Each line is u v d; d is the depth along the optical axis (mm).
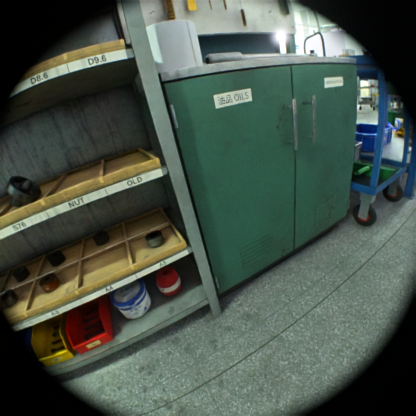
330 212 848
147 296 676
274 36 805
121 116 630
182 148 465
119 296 636
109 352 571
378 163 759
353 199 1184
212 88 443
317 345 557
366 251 818
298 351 558
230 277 707
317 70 552
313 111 548
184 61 409
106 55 320
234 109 486
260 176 600
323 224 863
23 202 416
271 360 555
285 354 560
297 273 817
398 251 762
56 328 647
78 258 611
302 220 777
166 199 806
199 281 742
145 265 525
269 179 620
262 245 721
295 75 525
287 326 636
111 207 722
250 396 482
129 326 628
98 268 546
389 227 900
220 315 730
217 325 697
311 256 878
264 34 786
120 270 503
